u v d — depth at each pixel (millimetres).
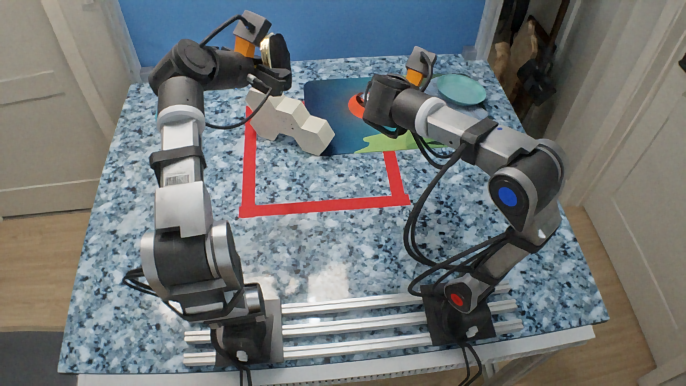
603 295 1836
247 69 632
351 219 999
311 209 1014
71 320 828
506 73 2300
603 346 1687
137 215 997
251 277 906
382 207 1020
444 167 528
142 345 805
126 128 1180
